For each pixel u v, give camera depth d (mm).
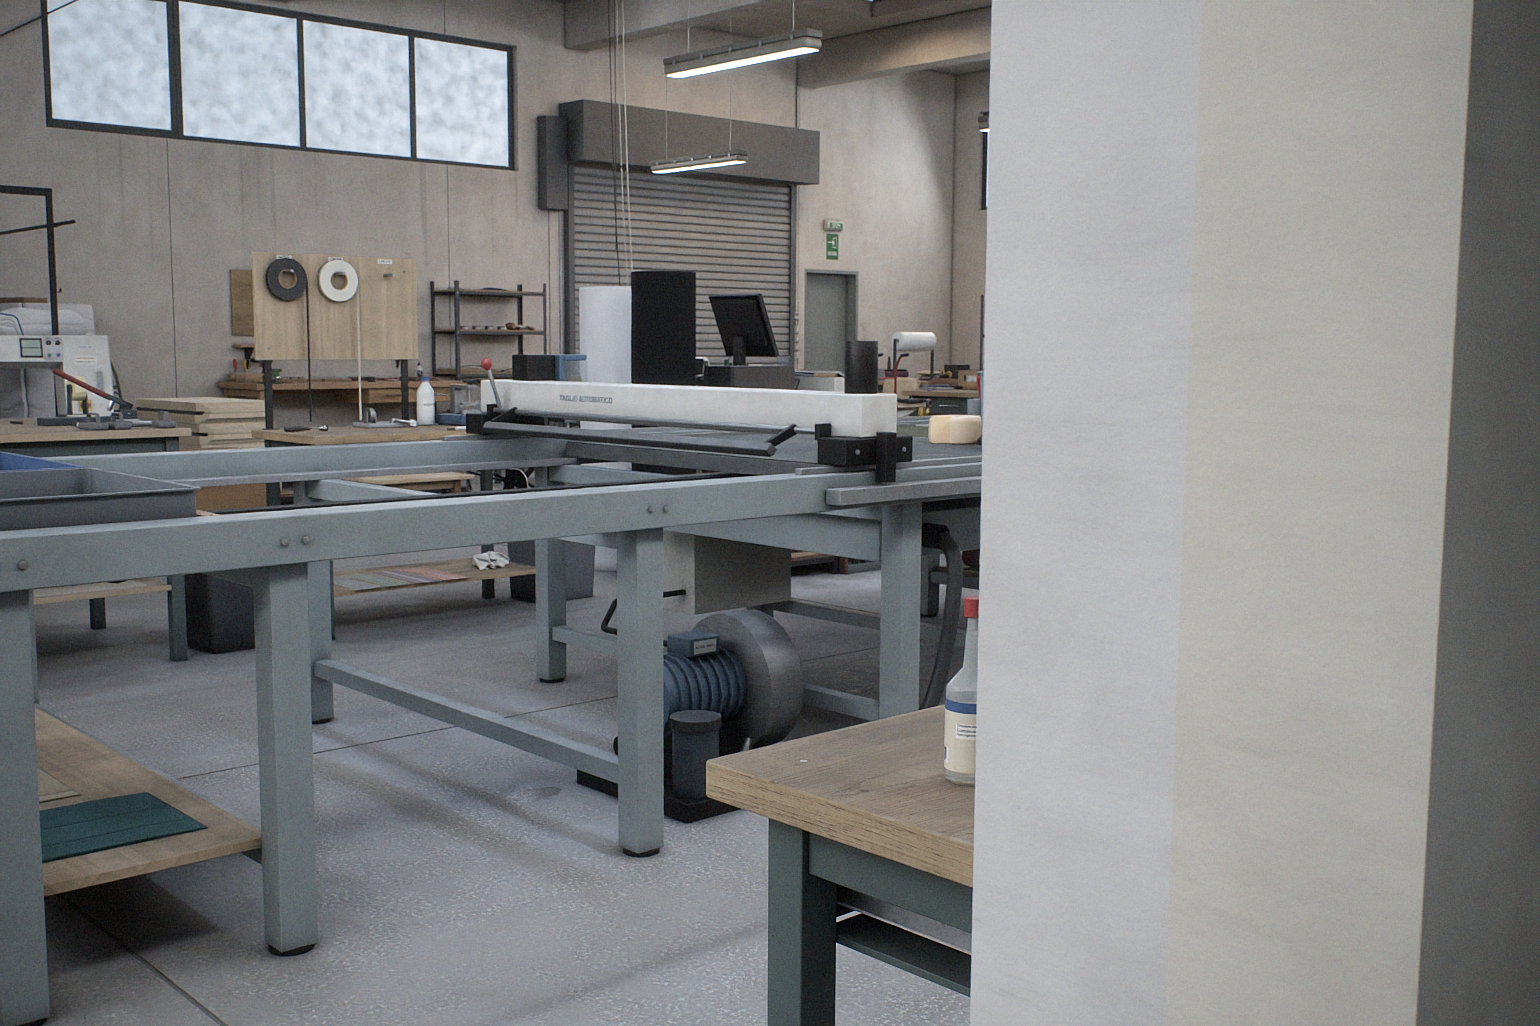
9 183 11891
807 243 17696
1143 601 604
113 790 3410
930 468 4212
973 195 19090
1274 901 571
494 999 2878
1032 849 655
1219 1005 592
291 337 6654
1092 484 618
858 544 4499
